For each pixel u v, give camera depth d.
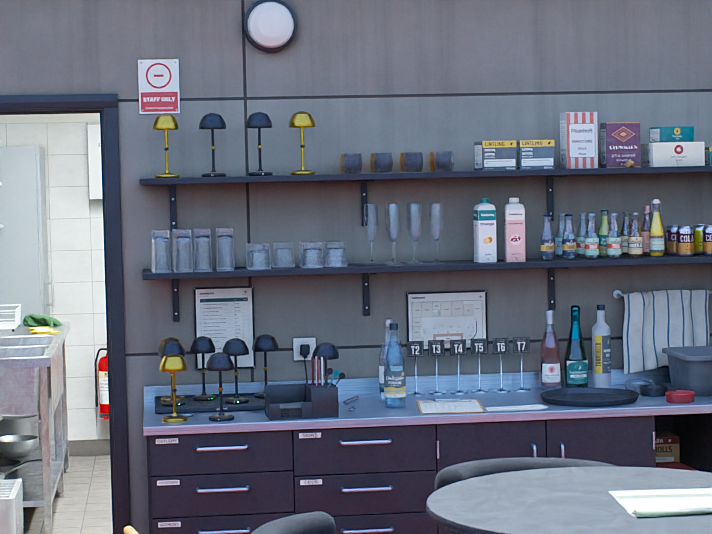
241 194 6.306
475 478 4.099
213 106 6.276
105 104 6.217
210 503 5.753
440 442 5.834
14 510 7.626
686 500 3.771
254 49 6.282
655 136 6.318
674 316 6.445
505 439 5.861
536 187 6.436
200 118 6.273
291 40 6.264
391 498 5.825
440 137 6.382
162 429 5.700
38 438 9.780
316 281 6.358
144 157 6.257
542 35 6.406
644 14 6.447
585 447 5.896
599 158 6.458
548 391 6.205
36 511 8.887
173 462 5.730
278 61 6.295
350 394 6.382
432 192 6.390
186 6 6.244
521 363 6.387
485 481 4.057
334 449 5.793
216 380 6.335
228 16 6.264
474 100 6.389
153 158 6.261
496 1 6.378
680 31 6.467
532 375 6.460
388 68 6.344
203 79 6.266
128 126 6.243
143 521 6.332
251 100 6.291
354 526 5.816
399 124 6.361
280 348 6.356
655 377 6.517
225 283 6.318
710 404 5.925
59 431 9.230
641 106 6.466
